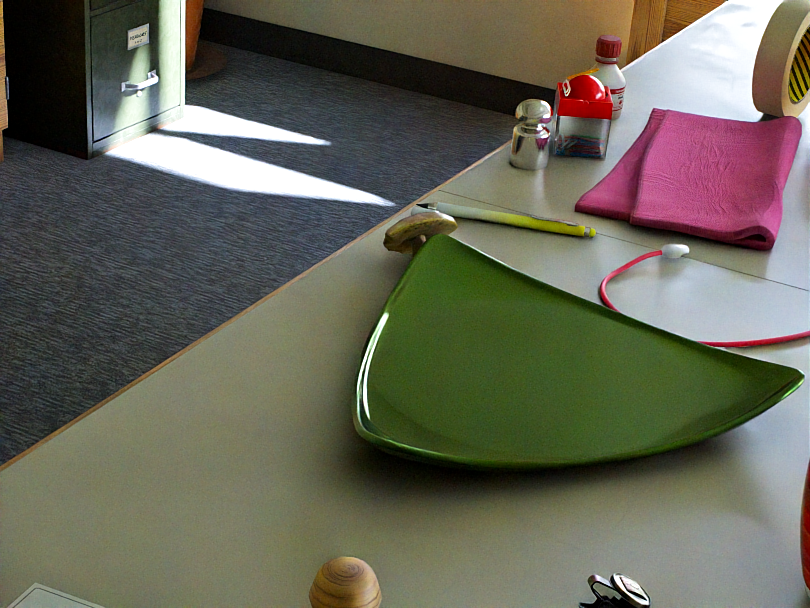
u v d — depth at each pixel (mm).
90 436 902
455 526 846
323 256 3435
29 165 3788
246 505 850
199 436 910
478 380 976
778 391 957
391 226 1120
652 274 1157
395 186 3830
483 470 877
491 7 4270
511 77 4318
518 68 4297
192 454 893
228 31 4727
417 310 1054
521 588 800
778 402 944
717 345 1056
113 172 3785
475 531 843
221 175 3816
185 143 3992
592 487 890
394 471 891
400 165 3958
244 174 3832
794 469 923
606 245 1199
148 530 823
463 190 1280
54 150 3883
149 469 875
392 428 908
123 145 3950
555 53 4227
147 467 877
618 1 4084
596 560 827
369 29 4485
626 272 1157
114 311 3132
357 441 918
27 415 2753
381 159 3987
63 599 739
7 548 800
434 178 3895
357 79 4549
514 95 4330
